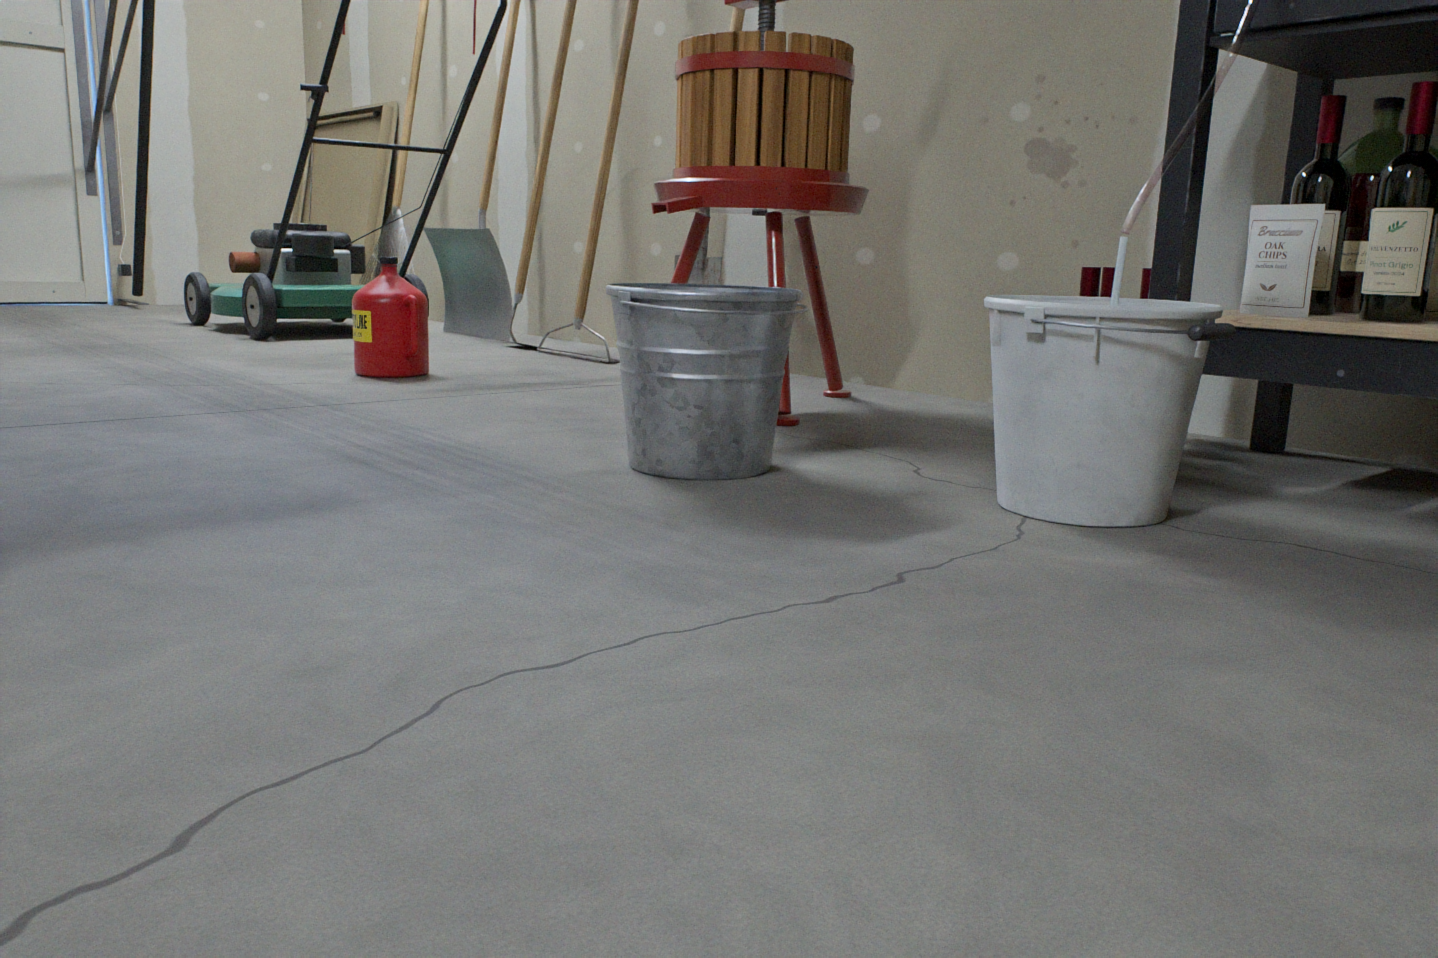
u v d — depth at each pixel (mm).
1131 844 613
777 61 2000
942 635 940
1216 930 537
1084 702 807
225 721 733
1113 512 1324
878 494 1479
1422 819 651
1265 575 1150
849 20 2609
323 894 544
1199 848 611
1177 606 1038
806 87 2027
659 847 596
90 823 603
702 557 1154
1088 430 1299
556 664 849
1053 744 736
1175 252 1573
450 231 3627
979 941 522
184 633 891
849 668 859
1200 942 527
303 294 3366
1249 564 1190
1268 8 1442
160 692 776
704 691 806
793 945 515
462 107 3184
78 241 4616
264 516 1267
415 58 3956
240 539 1169
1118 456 1302
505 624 935
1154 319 1251
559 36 3265
